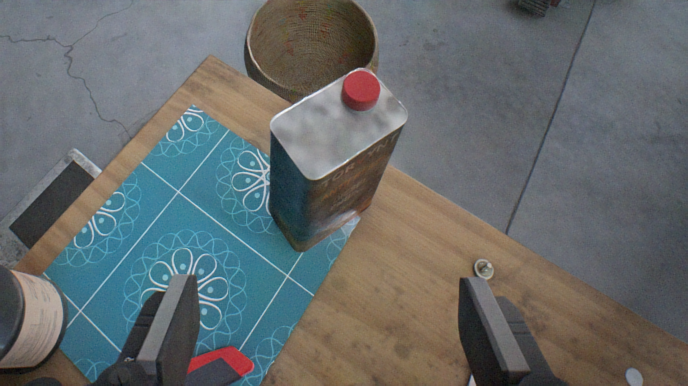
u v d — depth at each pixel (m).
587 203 1.388
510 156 1.491
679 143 1.484
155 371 0.119
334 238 0.535
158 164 0.596
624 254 1.296
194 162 0.596
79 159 1.489
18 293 0.419
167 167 0.593
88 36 1.844
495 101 1.610
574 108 1.579
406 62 1.720
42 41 1.837
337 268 0.518
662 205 1.371
